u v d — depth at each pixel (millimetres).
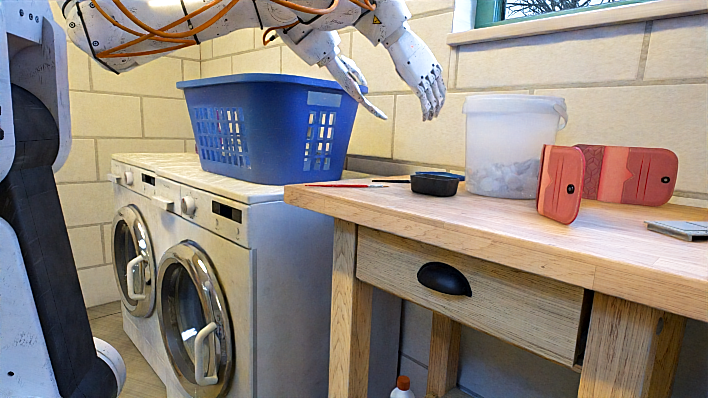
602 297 484
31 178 539
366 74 1401
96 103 2002
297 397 1074
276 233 941
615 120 882
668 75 809
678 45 794
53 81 577
